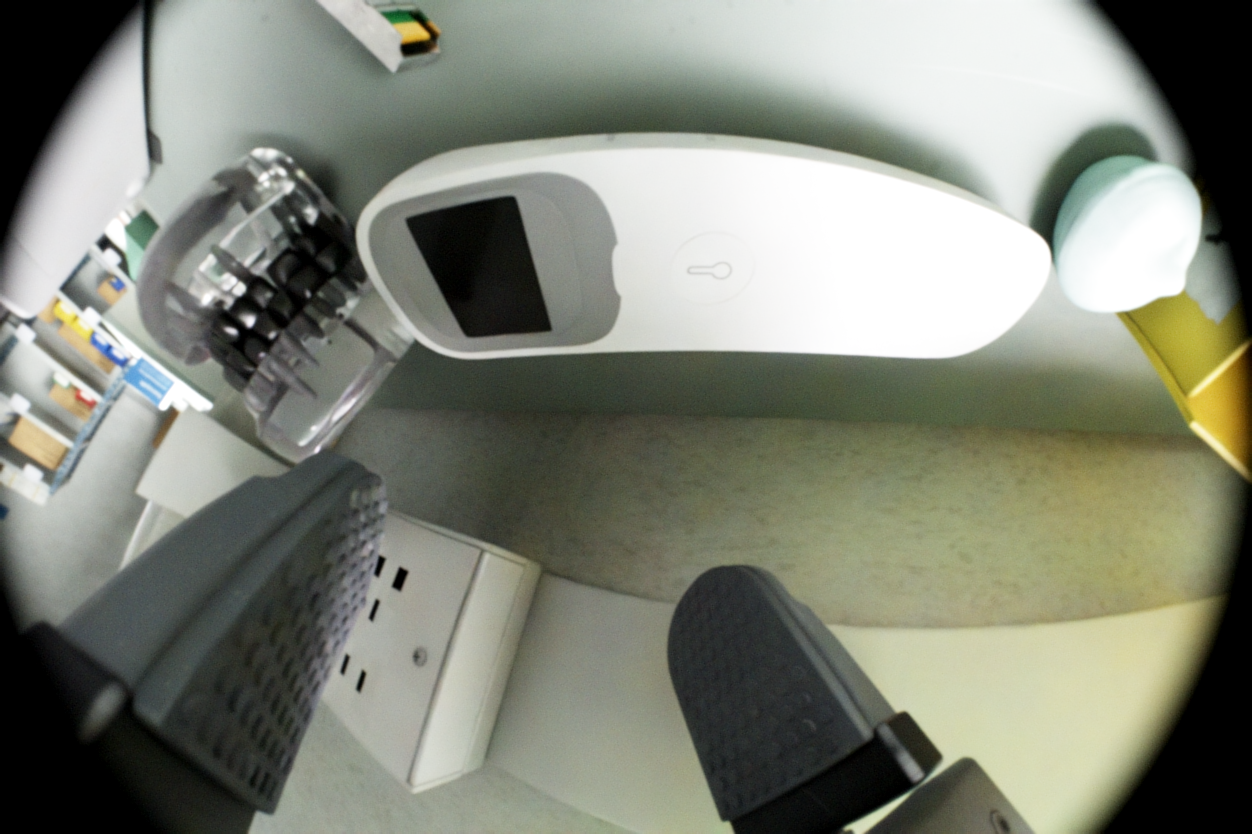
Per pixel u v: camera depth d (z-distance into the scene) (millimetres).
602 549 145
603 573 139
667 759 72
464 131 61
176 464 132
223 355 65
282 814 80
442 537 102
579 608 109
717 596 69
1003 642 54
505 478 187
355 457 259
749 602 59
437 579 93
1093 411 62
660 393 138
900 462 120
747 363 110
